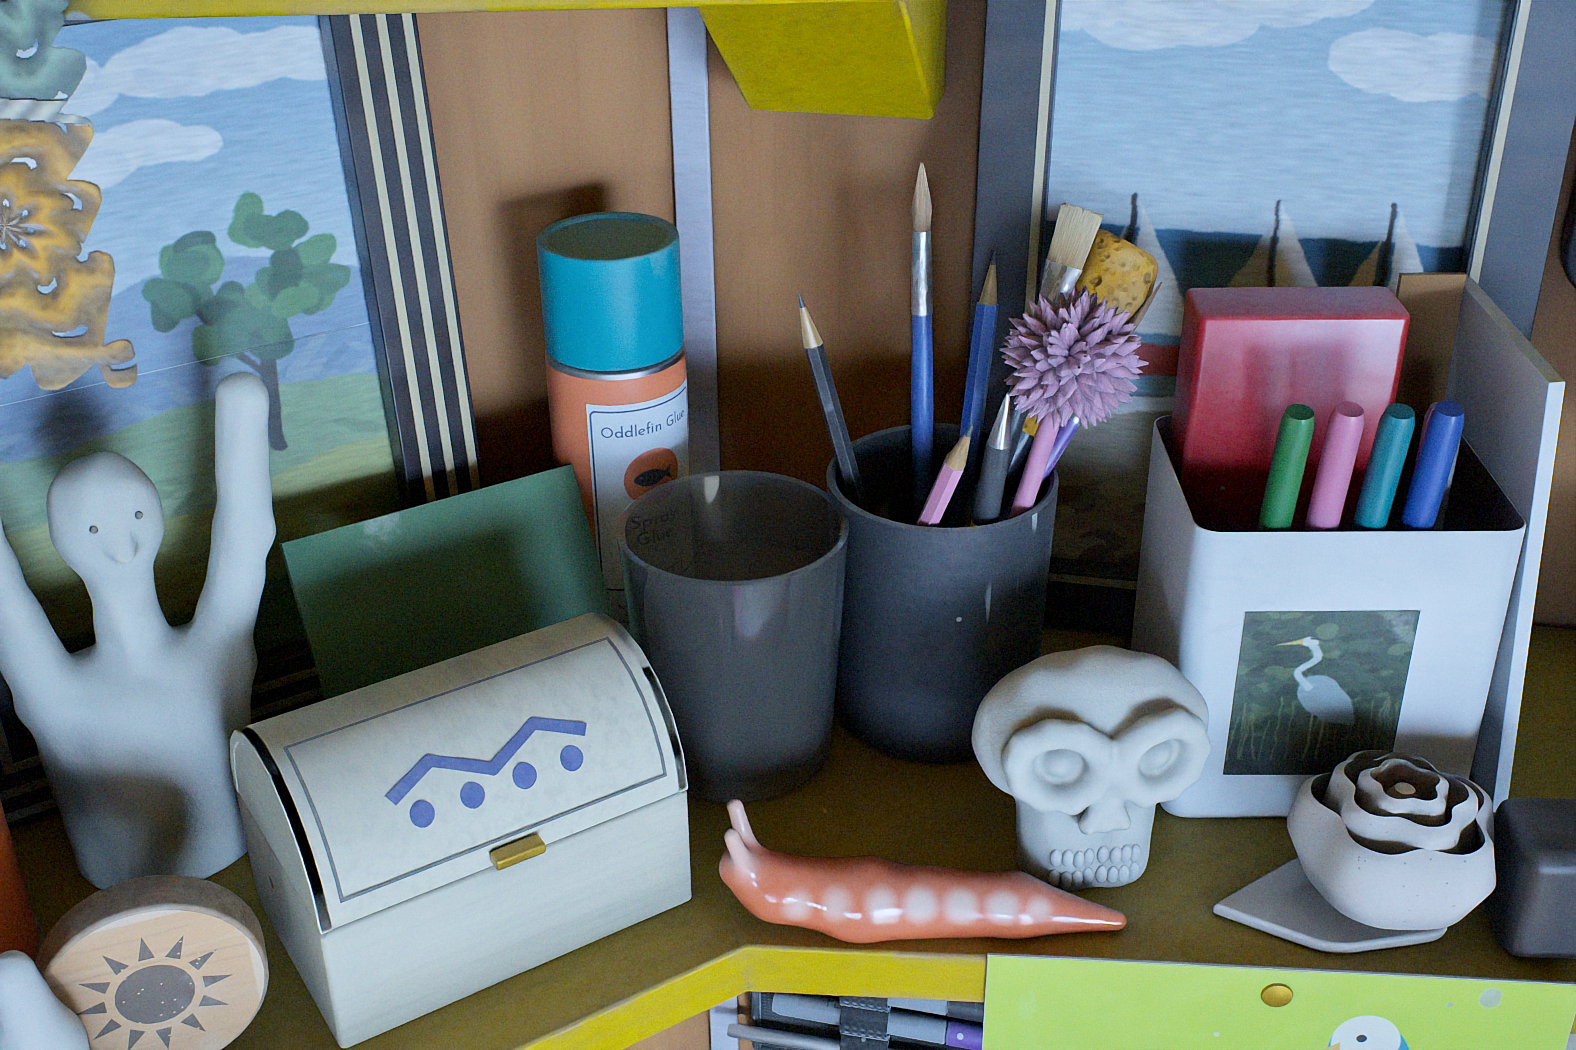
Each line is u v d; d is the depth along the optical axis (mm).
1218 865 588
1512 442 564
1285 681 580
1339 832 541
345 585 612
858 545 603
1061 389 552
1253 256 649
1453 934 559
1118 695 547
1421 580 561
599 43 664
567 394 639
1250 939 558
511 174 667
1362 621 568
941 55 641
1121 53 629
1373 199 632
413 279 622
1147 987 550
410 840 506
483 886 523
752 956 558
